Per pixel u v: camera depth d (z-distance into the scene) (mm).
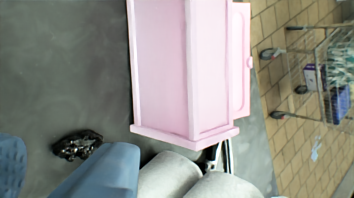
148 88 268
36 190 236
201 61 236
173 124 253
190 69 228
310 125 3213
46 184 240
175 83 244
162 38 247
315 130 3311
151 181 267
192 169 274
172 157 286
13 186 107
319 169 3500
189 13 221
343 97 2342
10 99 216
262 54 2394
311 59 3043
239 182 240
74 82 245
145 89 271
